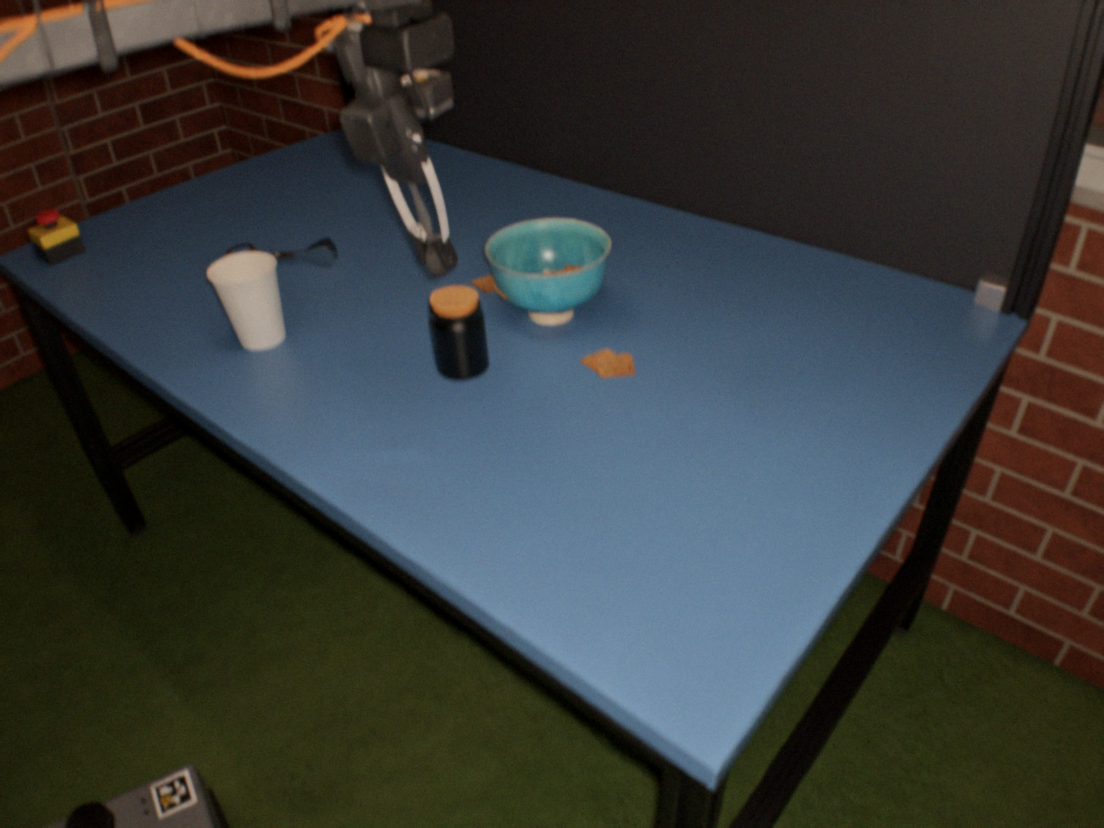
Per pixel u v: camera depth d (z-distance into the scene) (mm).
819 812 1264
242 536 1794
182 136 2420
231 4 584
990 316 1116
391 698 1454
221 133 2515
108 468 1697
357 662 1518
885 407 956
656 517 818
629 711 646
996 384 1166
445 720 1416
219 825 1169
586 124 1484
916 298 1160
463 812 1283
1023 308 1098
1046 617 1424
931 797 1271
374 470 891
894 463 875
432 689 1466
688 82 1307
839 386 992
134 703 1452
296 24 2021
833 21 1112
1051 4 919
